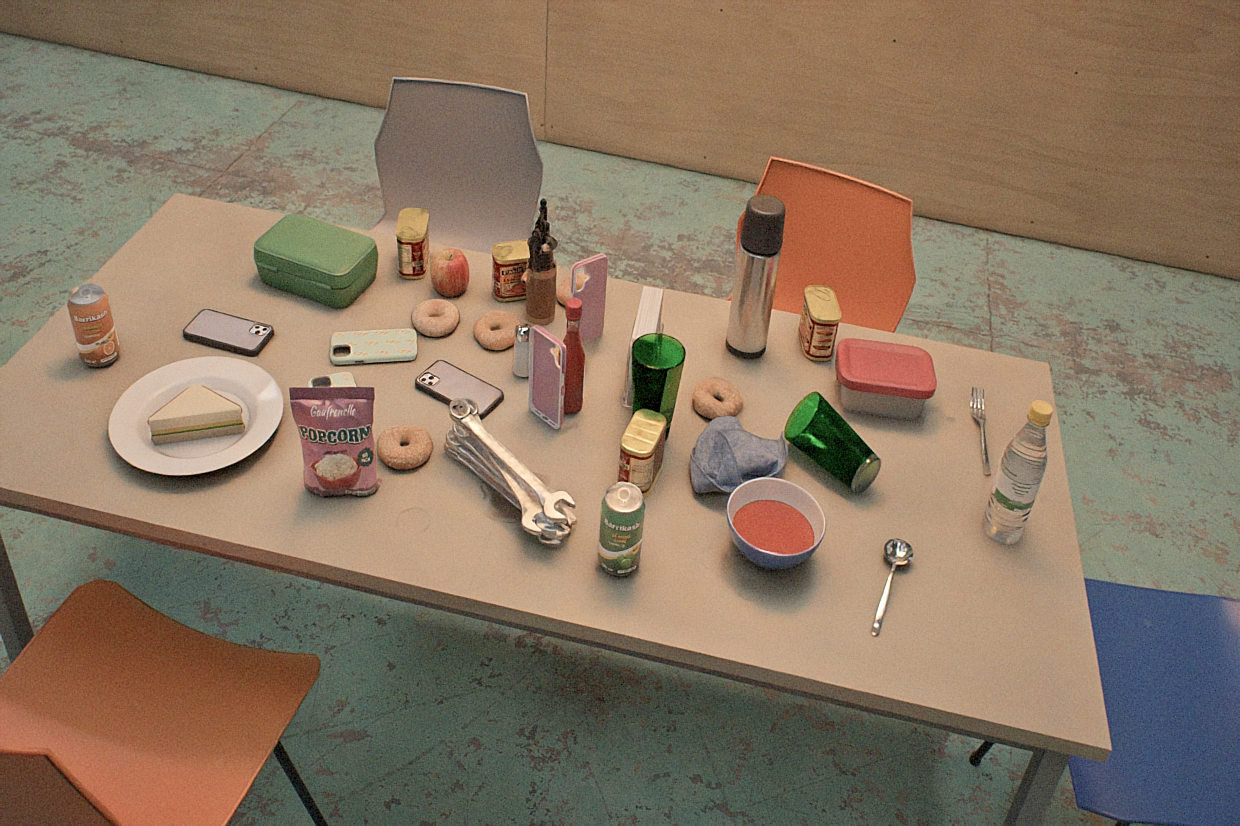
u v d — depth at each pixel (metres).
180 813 1.614
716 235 3.828
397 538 1.643
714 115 4.014
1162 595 2.054
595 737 2.318
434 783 2.213
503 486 1.716
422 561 1.613
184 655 1.826
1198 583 2.771
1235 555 2.854
